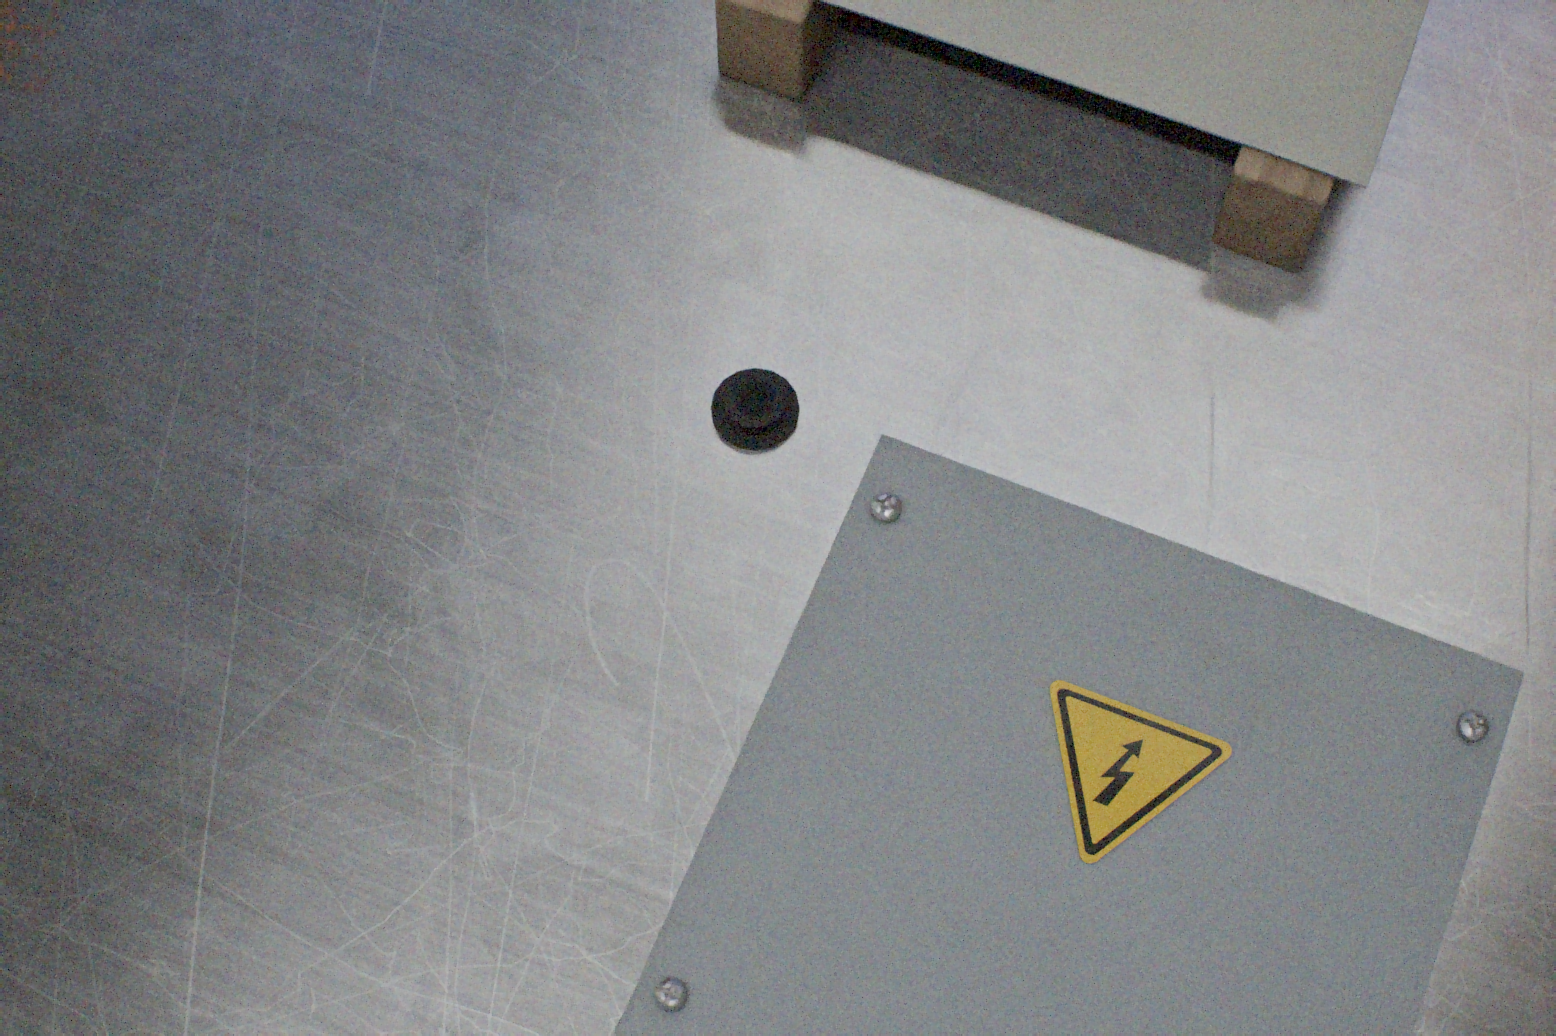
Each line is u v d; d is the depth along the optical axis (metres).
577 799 0.663
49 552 0.695
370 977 0.642
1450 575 0.689
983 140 0.751
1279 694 0.588
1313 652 0.593
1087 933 0.564
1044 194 0.743
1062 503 0.610
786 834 0.574
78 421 0.713
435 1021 0.637
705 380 0.717
